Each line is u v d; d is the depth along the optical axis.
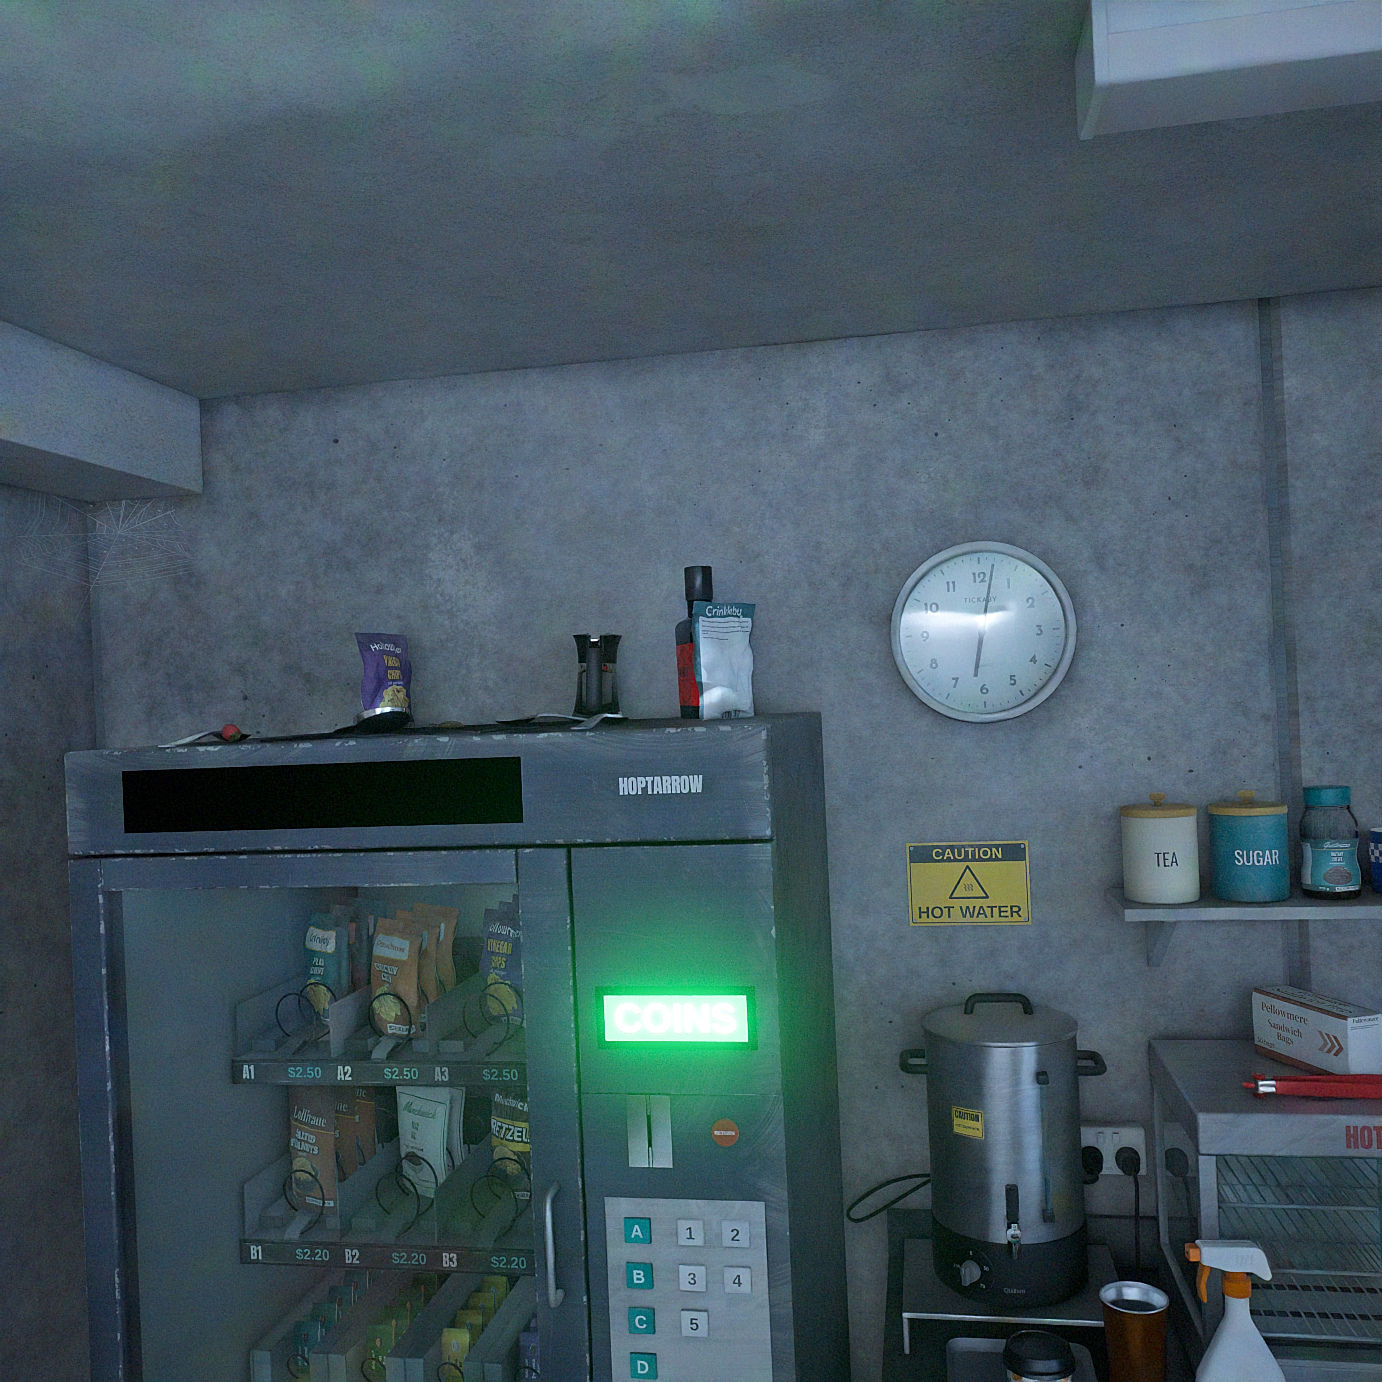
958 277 1.841
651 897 1.384
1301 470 2.005
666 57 1.173
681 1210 1.378
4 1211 2.101
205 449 2.355
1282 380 2.011
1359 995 1.993
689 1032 1.374
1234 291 1.967
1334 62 1.077
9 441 1.851
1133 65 1.090
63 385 1.971
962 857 2.102
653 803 1.383
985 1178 1.796
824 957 1.952
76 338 1.944
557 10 1.085
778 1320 1.360
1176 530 2.040
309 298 1.806
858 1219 2.134
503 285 1.787
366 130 1.293
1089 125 1.172
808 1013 1.670
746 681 1.781
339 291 1.782
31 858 2.201
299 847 1.461
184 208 1.469
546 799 1.405
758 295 1.883
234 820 1.474
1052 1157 1.792
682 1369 1.378
